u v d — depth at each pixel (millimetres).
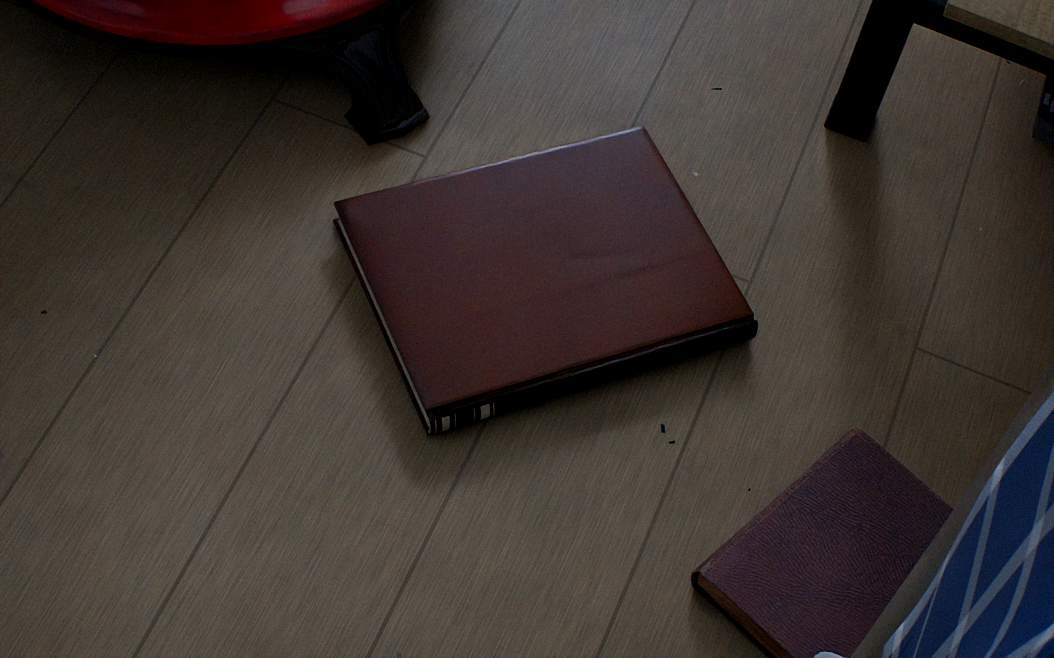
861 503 1262
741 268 1417
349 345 1329
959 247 1459
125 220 1374
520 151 1464
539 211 1389
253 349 1317
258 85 1475
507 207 1388
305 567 1215
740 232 1439
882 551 1240
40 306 1317
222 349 1313
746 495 1291
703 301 1355
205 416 1277
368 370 1318
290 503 1243
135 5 1394
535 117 1488
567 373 1306
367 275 1334
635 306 1344
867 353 1381
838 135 1518
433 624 1200
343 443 1278
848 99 1484
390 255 1346
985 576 358
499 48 1532
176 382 1291
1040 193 1508
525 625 1208
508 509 1261
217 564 1208
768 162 1489
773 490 1296
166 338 1313
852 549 1239
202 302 1337
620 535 1259
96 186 1391
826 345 1381
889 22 1397
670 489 1286
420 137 1460
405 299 1323
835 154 1504
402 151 1449
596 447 1301
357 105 1445
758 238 1438
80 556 1198
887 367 1375
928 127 1538
